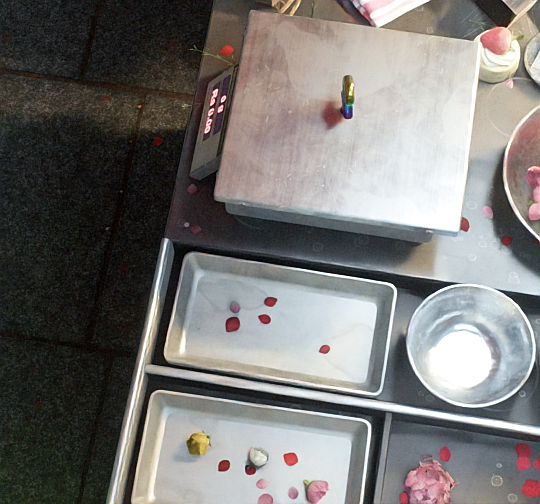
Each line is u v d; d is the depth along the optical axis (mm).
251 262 1758
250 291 1777
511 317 1714
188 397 1701
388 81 1705
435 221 1630
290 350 1745
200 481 1690
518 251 1747
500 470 1694
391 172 1655
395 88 1701
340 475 1691
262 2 1886
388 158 1663
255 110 1689
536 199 1749
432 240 1754
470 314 1757
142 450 1673
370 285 1752
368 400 1677
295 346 1747
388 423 1672
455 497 1681
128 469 1685
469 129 1678
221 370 1704
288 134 1676
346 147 1669
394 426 1717
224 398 1733
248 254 1761
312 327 1757
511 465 1696
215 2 1897
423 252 1747
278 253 1748
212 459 1701
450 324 1763
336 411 1725
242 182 1651
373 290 1758
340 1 1896
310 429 1712
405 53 1720
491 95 1836
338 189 1647
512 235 1756
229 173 1656
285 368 1735
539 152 1784
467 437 1711
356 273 1760
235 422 1719
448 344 1757
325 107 1691
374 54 1720
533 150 1778
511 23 1851
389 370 1746
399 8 1869
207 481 1690
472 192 1780
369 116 1685
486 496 1681
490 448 1705
